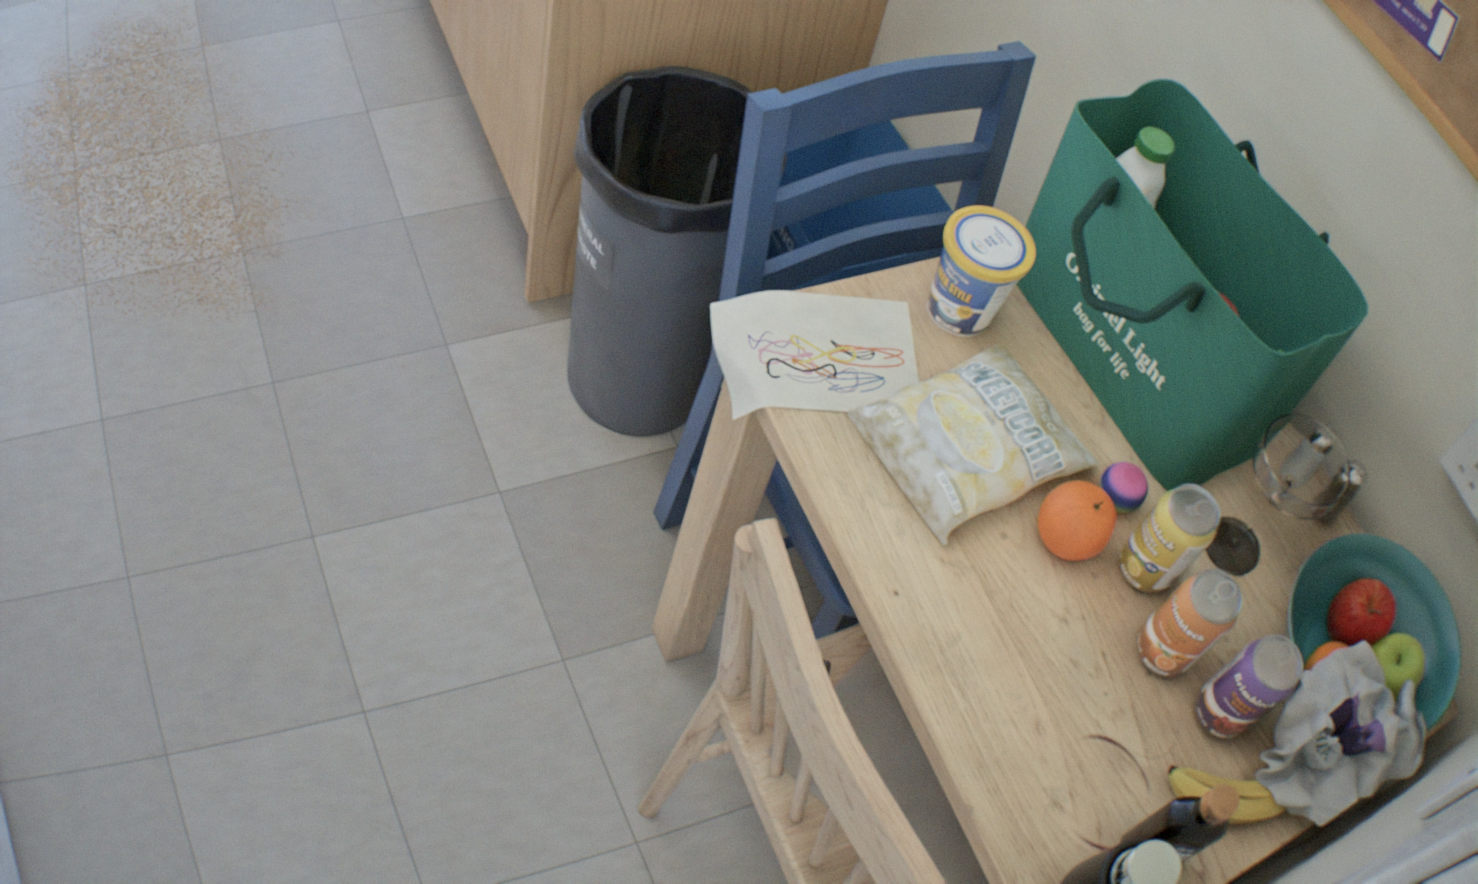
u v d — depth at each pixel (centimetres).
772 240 194.5
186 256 221.9
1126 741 103.6
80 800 155.7
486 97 222.2
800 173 217.5
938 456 116.7
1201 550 107.0
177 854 153.4
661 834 165.5
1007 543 116.5
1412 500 114.7
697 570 160.5
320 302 218.9
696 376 199.4
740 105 182.3
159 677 170.7
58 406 198.0
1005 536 117.0
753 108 135.5
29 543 180.9
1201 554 117.4
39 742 160.1
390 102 253.2
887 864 88.9
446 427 205.6
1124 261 119.7
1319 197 122.6
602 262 180.2
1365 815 100.7
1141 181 123.7
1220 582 102.3
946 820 125.5
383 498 195.6
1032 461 117.8
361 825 161.0
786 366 127.3
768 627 103.0
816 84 137.7
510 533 194.4
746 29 192.3
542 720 175.1
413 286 223.6
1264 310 123.7
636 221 168.0
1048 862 95.6
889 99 143.9
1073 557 113.2
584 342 197.3
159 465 193.8
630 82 180.8
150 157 236.6
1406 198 110.2
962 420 120.0
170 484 191.9
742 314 130.9
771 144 137.3
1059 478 121.9
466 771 168.5
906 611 110.8
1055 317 132.6
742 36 193.1
